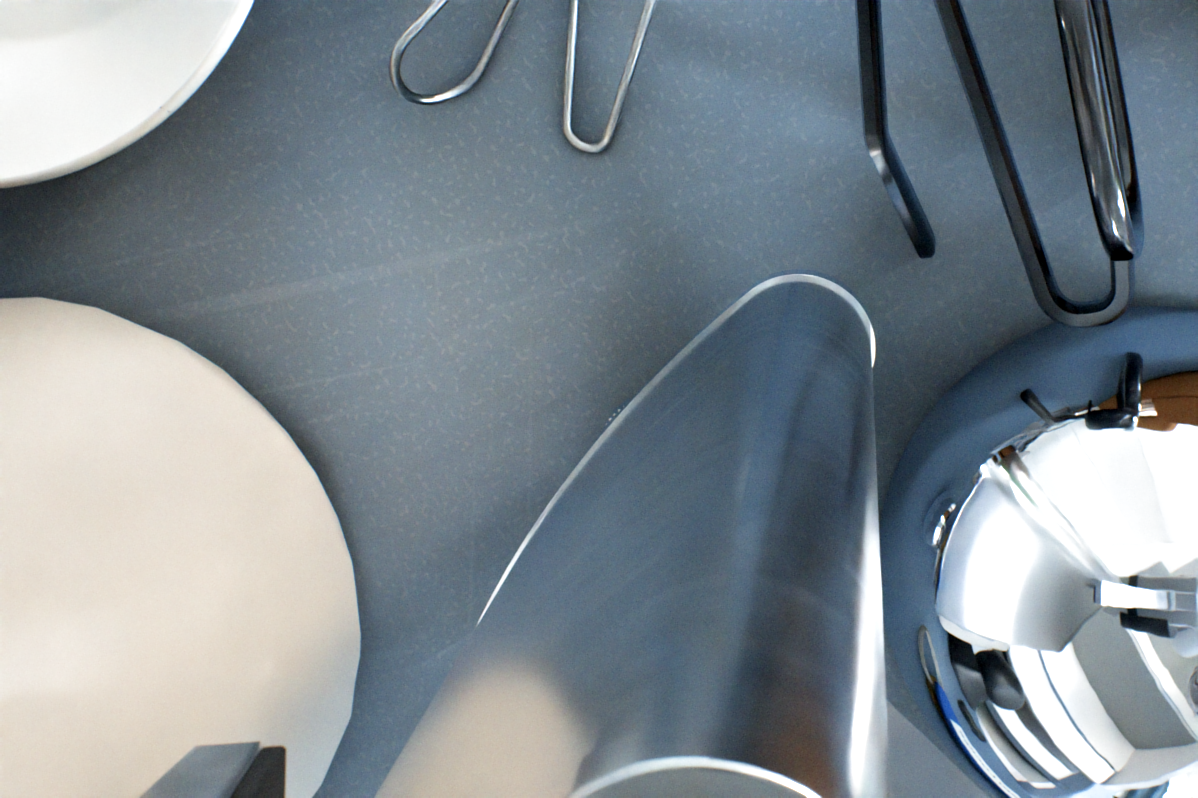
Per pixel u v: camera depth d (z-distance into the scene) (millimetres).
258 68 189
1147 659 150
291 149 191
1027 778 164
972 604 164
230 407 184
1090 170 147
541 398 196
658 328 193
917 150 187
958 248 189
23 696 123
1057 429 165
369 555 202
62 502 143
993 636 161
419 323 195
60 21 181
